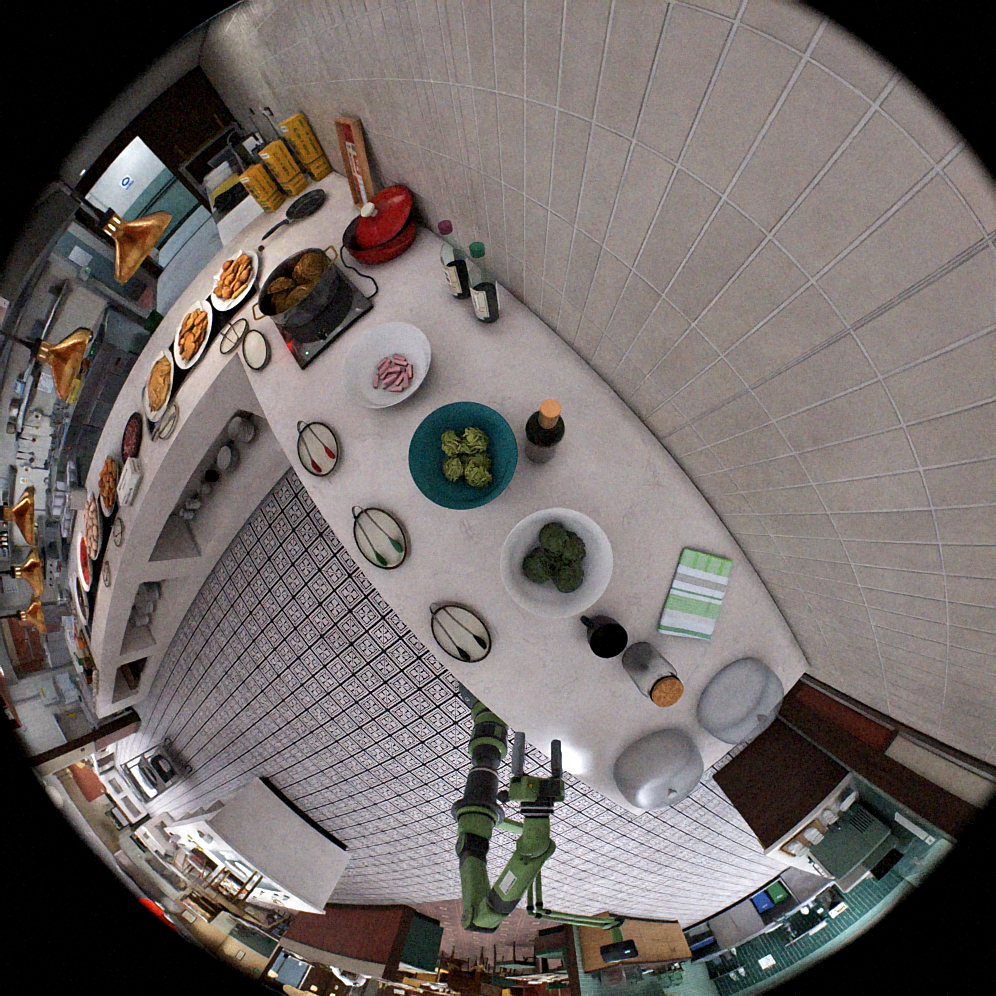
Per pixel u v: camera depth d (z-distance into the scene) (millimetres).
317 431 783
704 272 323
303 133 597
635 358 616
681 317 425
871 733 704
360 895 1285
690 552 742
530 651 743
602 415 790
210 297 851
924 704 206
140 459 792
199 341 794
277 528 1663
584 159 292
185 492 1342
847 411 264
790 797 866
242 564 1642
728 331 366
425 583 757
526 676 737
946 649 163
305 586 1634
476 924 199
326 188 892
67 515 682
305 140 639
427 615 751
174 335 841
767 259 232
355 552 763
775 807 882
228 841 603
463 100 277
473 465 712
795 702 1386
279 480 1687
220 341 826
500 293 821
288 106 472
